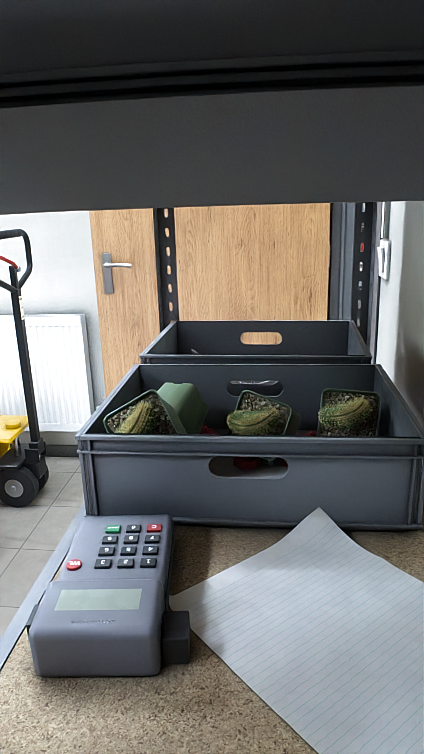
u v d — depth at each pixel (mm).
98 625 432
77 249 2637
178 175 188
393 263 1204
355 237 1134
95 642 427
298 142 181
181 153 186
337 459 601
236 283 2446
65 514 2420
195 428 792
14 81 205
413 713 399
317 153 181
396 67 195
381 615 498
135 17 200
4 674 447
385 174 181
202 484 628
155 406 669
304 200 186
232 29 198
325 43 197
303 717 400
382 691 418
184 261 2433
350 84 205
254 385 941
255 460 763
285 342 1190
